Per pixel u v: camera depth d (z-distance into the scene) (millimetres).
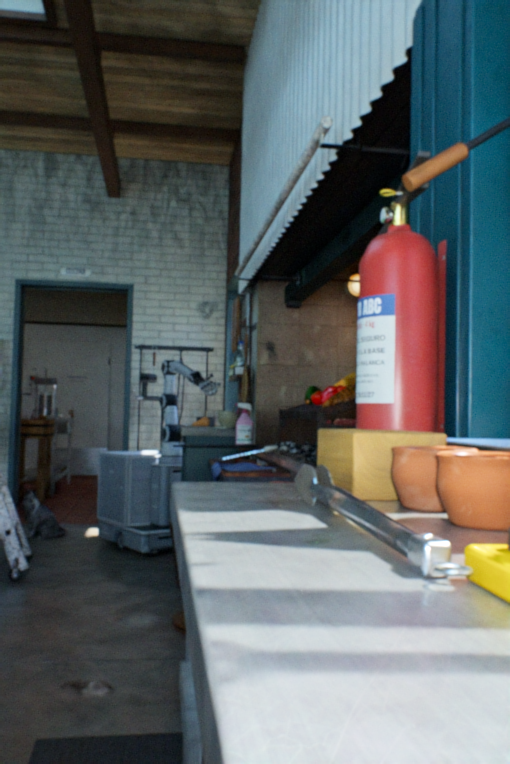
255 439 4000
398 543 434
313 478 686
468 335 1052
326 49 2123
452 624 304
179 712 2266
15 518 4347
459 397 1073
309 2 2384
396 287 1067
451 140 1121
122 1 3690
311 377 4061
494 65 1072
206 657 261
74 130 5406
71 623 3184
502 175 1066
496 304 1056
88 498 7728
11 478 5721
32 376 10382
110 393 10574
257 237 3032
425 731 199
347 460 766
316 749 187
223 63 4318
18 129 5415
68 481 9179
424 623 304
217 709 215
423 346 1066
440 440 764
